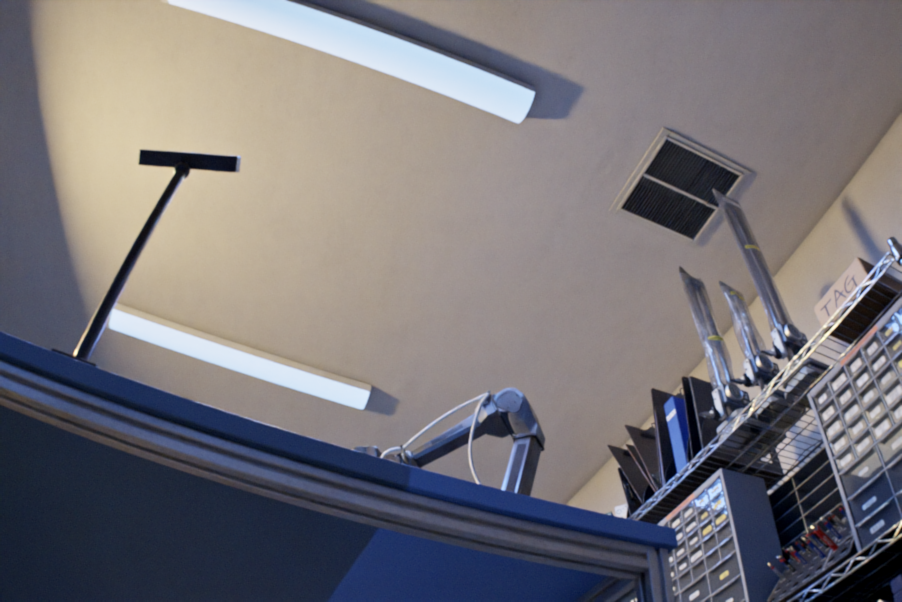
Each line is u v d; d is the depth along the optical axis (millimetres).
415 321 2951
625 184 2487
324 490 756
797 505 1734
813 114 2247
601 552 844
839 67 2115
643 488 2211
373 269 2775
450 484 818
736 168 2409
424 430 1453
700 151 2373
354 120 2348
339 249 2713
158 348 3107
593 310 2887
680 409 2140
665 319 2910
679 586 1782
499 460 3570
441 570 931
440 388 3218
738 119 2286
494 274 2777
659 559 877
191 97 2282
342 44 2083
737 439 1841
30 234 2676
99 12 2049
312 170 2482
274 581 981
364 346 3054
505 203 2559
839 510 1480
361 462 790
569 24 2100
